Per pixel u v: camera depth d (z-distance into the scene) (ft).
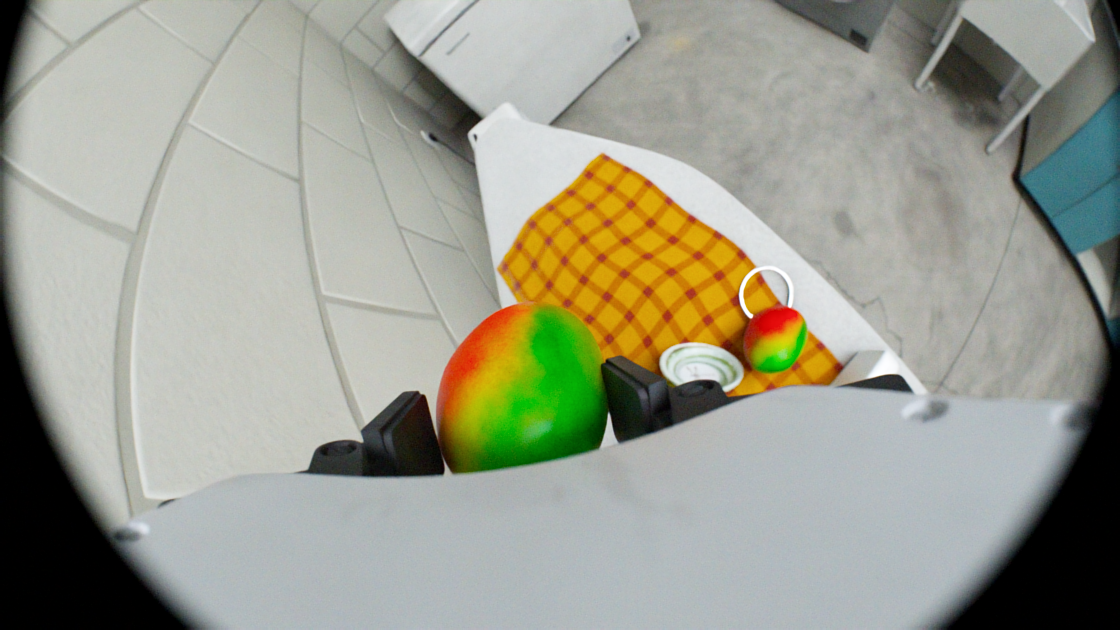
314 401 0.719
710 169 4.398
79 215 0.239
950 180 2.754
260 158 1.246
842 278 3.198
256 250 0.916
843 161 3.628
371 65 4.833
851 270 3.173
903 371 0.819
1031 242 1.680
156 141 0.642
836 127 3.802
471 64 4.018
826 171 3.700
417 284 1.764
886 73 3.627
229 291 0.699
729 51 4.900
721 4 5.293
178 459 0.236
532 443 0.236
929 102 3.164
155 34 0.761
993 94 2.496
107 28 0.409
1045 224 1.531
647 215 1.540
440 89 5.994
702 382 0.231
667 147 4.767
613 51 5.377
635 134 5.048
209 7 1.379
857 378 0.790
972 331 2.006
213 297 0.627
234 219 0.891
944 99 3.031
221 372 0.506
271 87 1.726
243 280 0.780
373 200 2.045
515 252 1.746
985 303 1.998
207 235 0.727
